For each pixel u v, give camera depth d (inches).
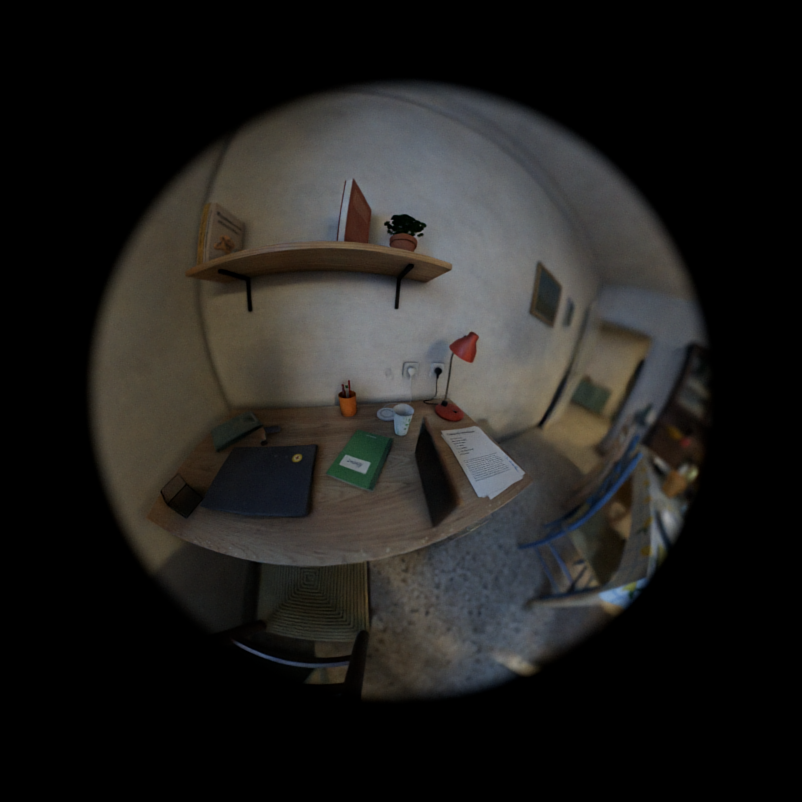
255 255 8.04
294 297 16.81
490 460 17.12
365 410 26.34
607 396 75.80
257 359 18.81
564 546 15.48
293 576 8.15
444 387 33.00
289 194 8.12
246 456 12.02
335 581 9.20
